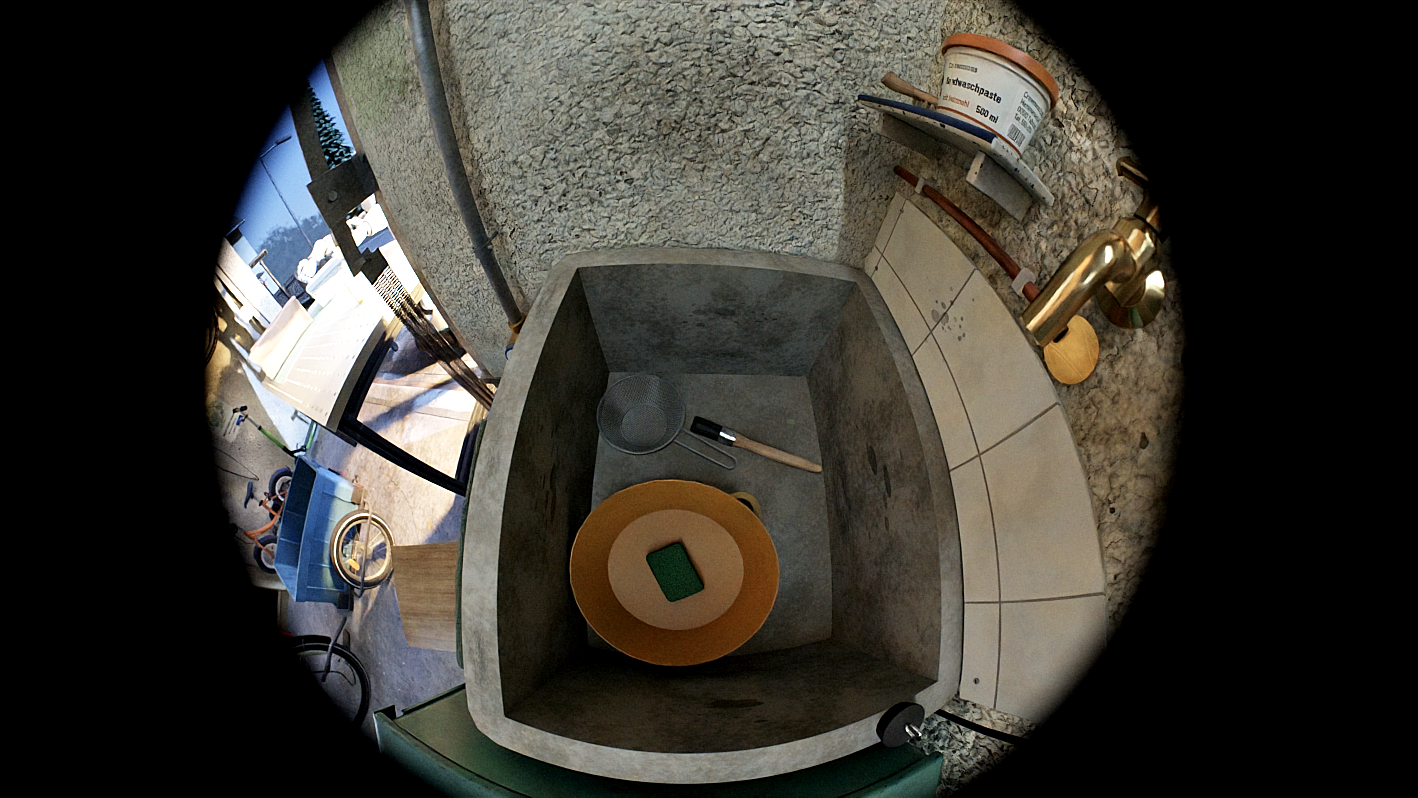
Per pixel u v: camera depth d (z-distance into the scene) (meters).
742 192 0.326
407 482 0.842
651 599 0.336
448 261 0.364
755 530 0.341
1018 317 0.132
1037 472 0.096
